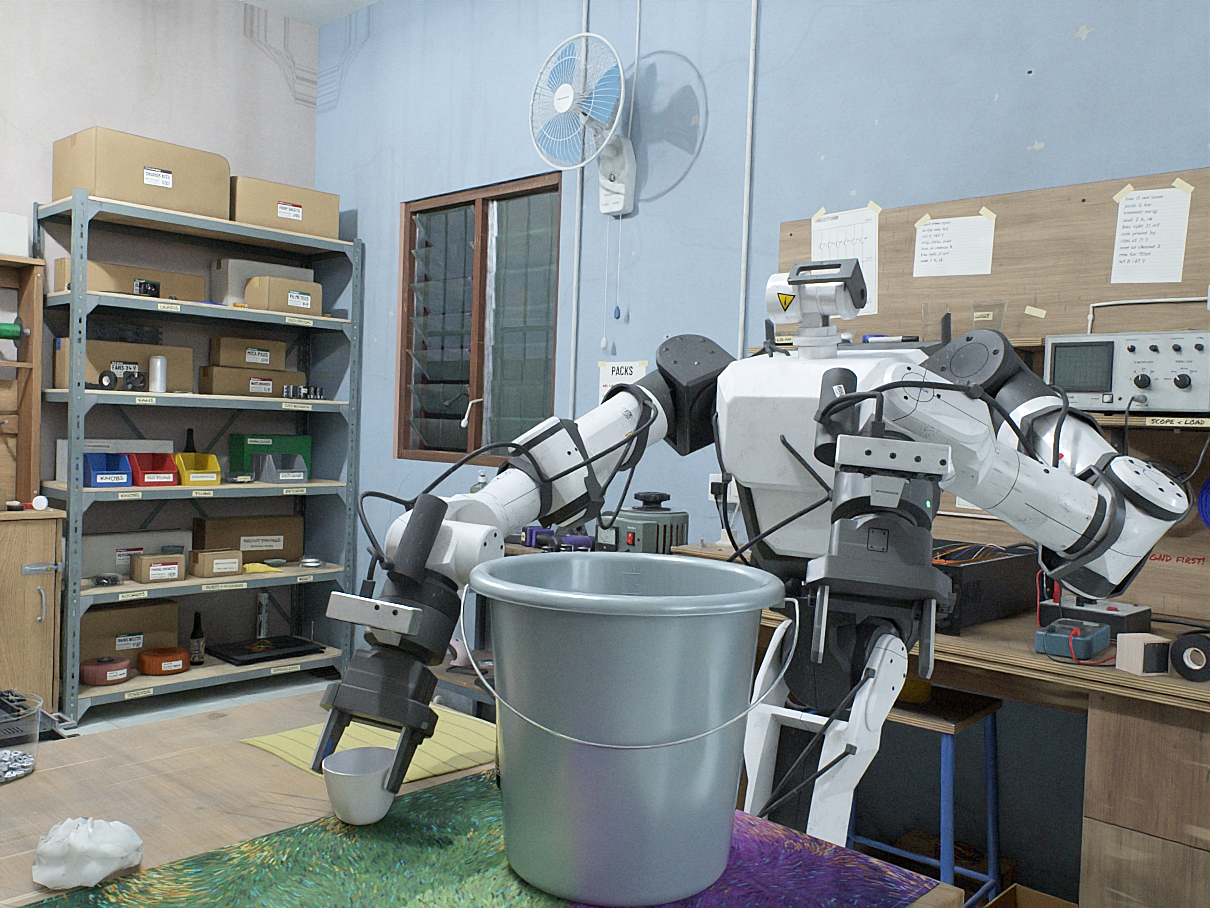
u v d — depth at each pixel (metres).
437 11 4.389
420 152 4.471
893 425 0.937
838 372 0.980
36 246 4.127
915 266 2.856
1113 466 0.991
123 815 1.018
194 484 4.237
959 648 1.991
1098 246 2.525
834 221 3.033
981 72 2.748
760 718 1.390
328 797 1.084
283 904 0.843
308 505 5.105
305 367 5.063
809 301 1.317
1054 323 2.597
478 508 1.196
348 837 0.980
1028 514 0.962
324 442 5.004
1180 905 1.760
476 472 4.203
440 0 4.375
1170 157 2.433
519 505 1.240
